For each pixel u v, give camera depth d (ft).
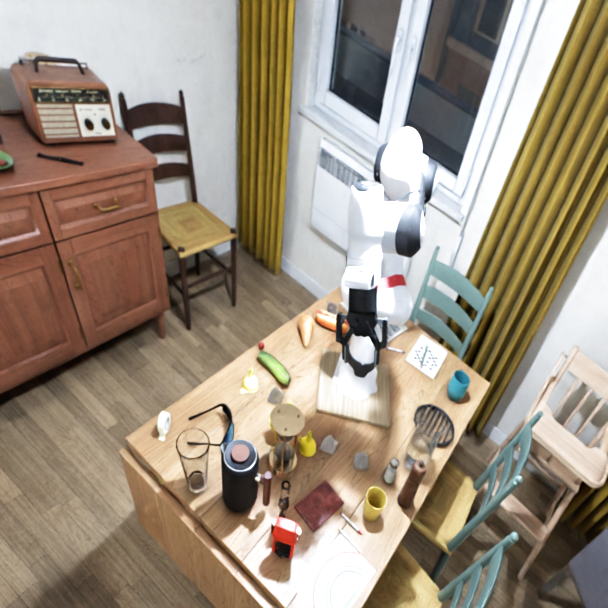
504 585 7.218
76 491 6.062
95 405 6.938
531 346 7.761
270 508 3.971
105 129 5.849
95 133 5.784
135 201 6.205
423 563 7.015
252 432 4.405
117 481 6.316
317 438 4.606
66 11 5.786
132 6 6.383
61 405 6.765
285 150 8.252
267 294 9.889
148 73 6.973
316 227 9.078
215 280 9.641
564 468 6.503
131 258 6.573
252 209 9.537
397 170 3.465
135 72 6.805
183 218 8.029
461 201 7.532
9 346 5.666
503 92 6.230
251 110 8.226
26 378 6.128
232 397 4.592
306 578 3.684
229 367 4.827
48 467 6.146
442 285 8.263
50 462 6.195
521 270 6.643
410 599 4.952
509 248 6.761
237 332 8.875
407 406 5.306
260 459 4.246
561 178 5.847
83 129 5.661
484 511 4.803
